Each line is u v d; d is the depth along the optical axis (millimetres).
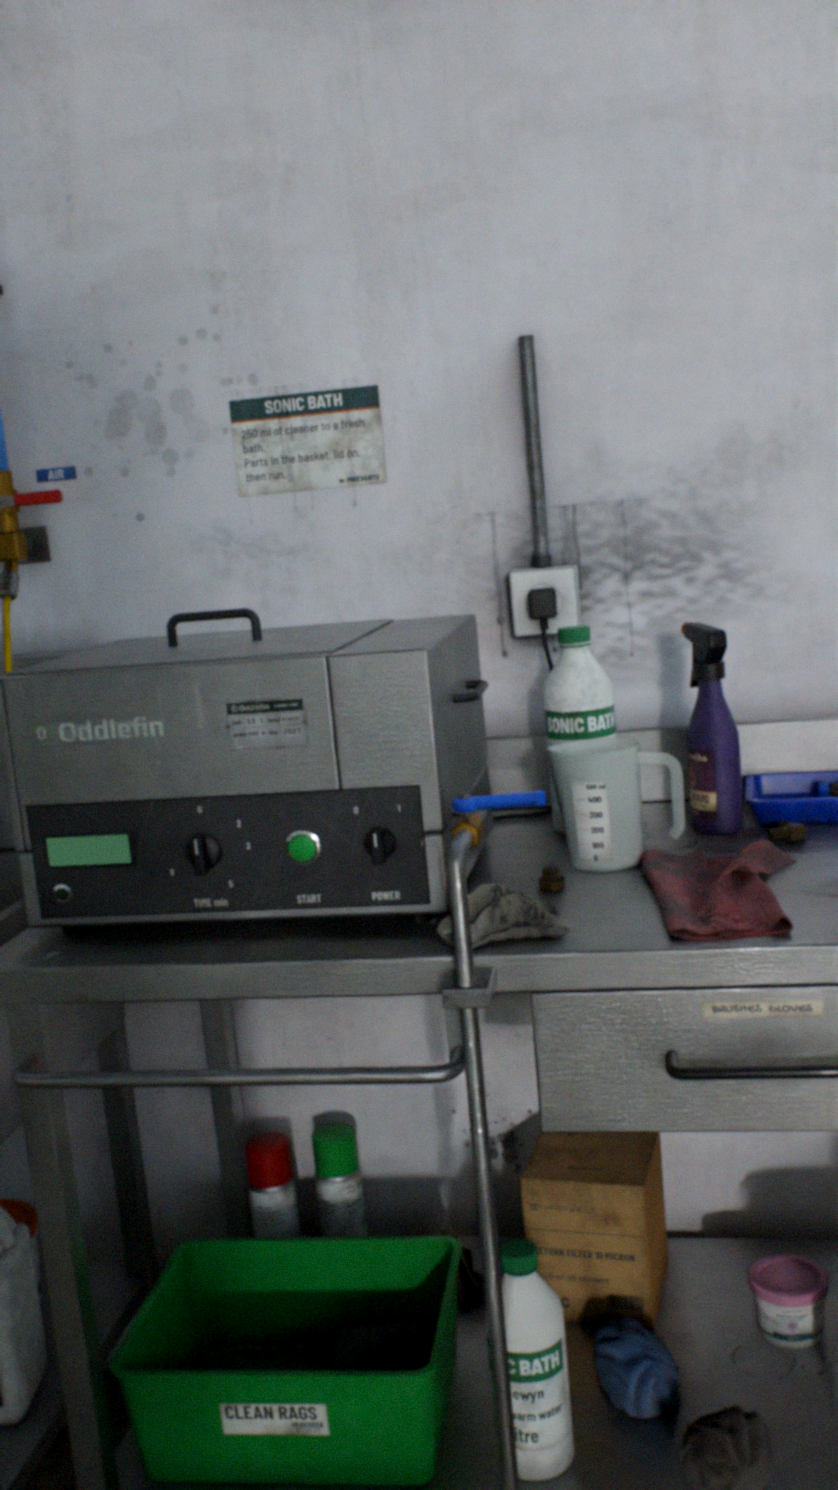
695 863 1517
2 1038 1617
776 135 1705
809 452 1767
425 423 1843
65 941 1456
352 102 1782
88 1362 1489
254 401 1875
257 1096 2070
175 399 1894
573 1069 1311
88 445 1927
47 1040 1438
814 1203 1953
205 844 1391
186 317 1871
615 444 1806
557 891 1474
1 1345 1681
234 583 1928
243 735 1376
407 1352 1653
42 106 1851
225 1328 1781
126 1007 2080
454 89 1759
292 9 1774
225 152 1821
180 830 1405
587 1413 1604
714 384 1771
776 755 1806
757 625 1818
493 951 1298
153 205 1850
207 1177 2110
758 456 1779
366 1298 1749
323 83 1784
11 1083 1632
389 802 1362
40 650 1996
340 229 1815
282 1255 1759
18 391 1930
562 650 1689
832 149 1697
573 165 1751
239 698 1370
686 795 1836
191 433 1899
